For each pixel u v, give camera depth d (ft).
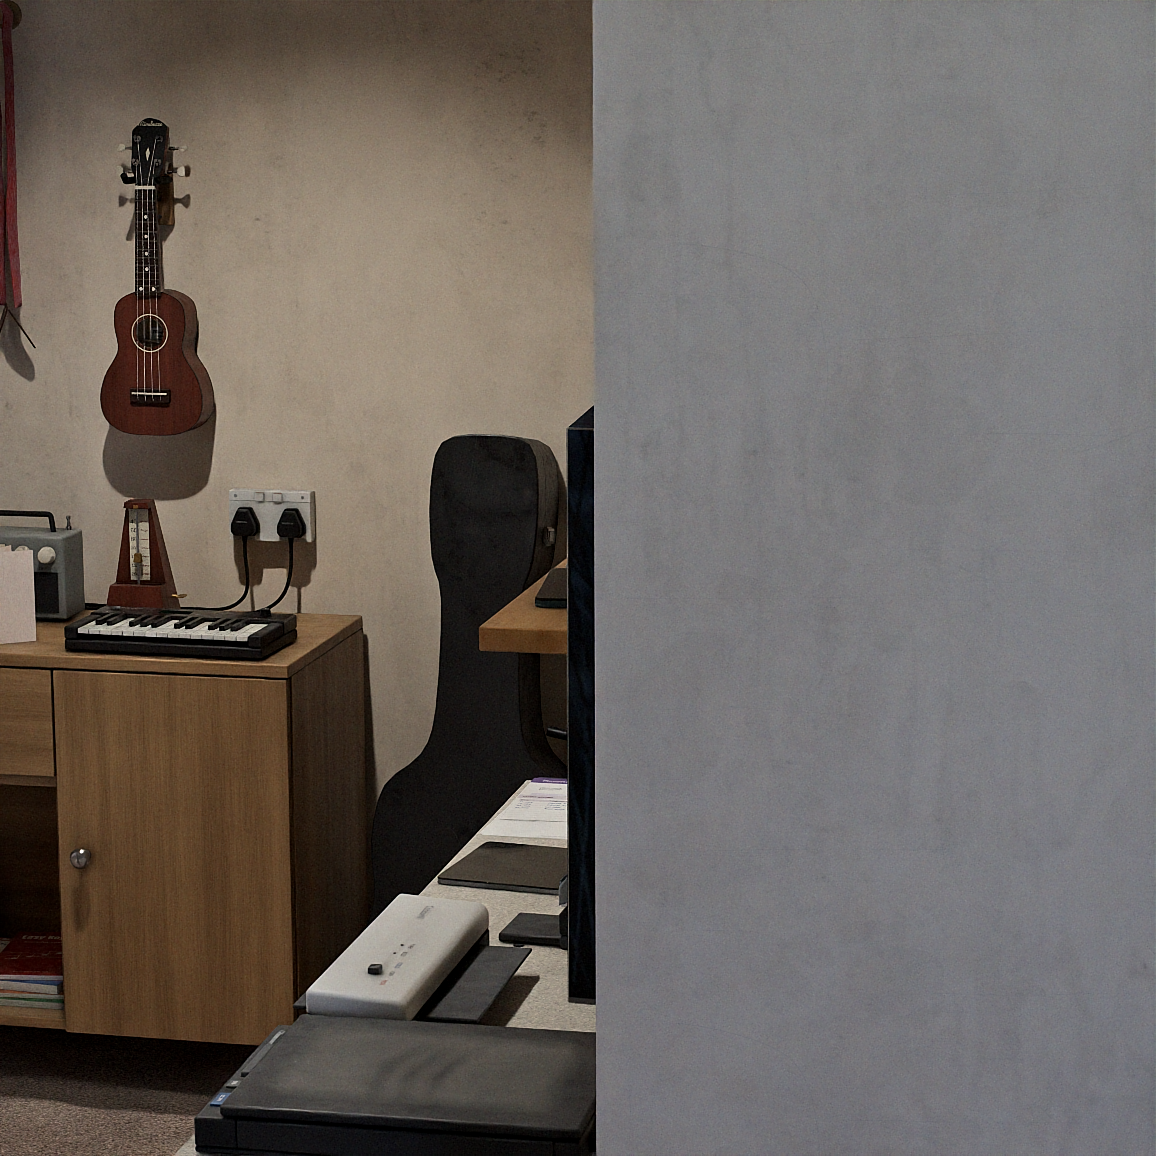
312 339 16.302
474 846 11.937
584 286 15.918
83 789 15.503
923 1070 6.345
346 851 16.297
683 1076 6.466
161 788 15.405
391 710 16.590
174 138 16.267
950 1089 6.340
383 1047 9.073
